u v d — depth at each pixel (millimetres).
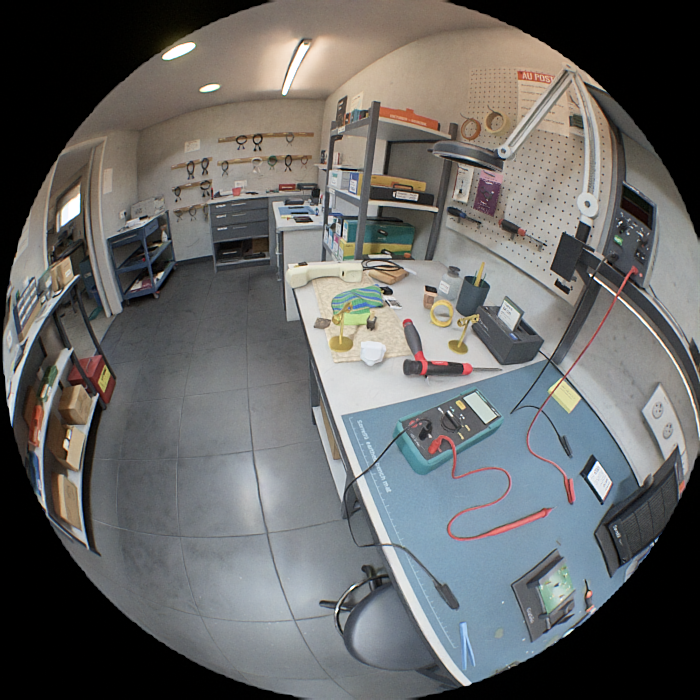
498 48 255
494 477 328
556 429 393
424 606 182
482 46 308
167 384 1449
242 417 1371
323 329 575
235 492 1025
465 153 386
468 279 686
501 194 630
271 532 908
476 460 352
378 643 251
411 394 454
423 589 202
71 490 458
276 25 320
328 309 634
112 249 1664
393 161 1204
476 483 321
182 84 749
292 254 1786
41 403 455
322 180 2698
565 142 340
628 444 335
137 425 1155
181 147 1950
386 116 681
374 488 313
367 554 881
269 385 1584
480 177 654
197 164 2210
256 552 817
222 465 1121
